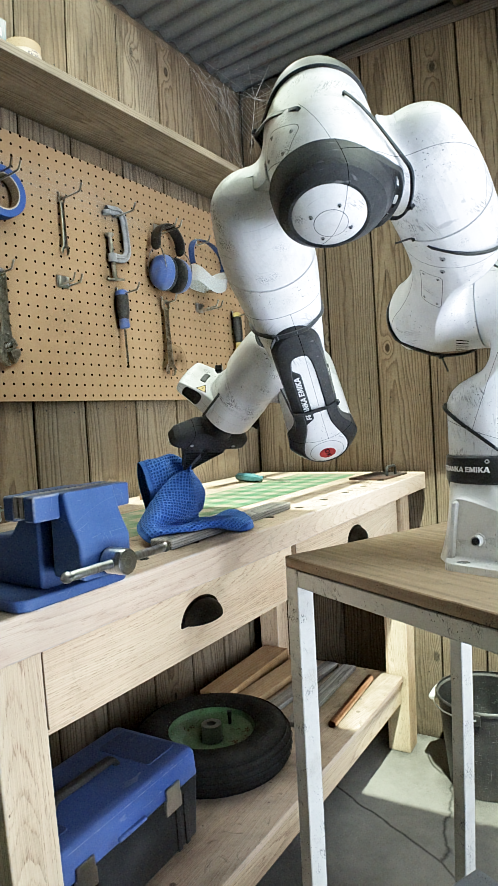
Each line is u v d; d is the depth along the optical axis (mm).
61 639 683
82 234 1485
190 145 1591
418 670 1930
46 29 1427
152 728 1407
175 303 1783
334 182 512
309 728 881
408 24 1819
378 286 1925
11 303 1309
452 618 635
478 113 1728
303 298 708
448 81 1766
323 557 865
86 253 1495
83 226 1488
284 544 1117
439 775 1704
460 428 772
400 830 1483
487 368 747
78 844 898
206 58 1933
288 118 549
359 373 1978
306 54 1970
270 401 927
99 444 1548
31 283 1354
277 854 1195
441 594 659
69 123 1416
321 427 830
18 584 705
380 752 1848
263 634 2090
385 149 548
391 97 1861
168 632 922
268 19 1779
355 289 1967
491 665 1807
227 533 1040
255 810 1228
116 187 1588
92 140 1512
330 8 1752
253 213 615
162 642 910
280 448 2154
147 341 1676
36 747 700
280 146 546
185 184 1845
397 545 913
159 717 1460
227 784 1244
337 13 1770
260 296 697
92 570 625
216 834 1159
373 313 1940
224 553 956
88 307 1497
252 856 1104
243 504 1371
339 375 2016
